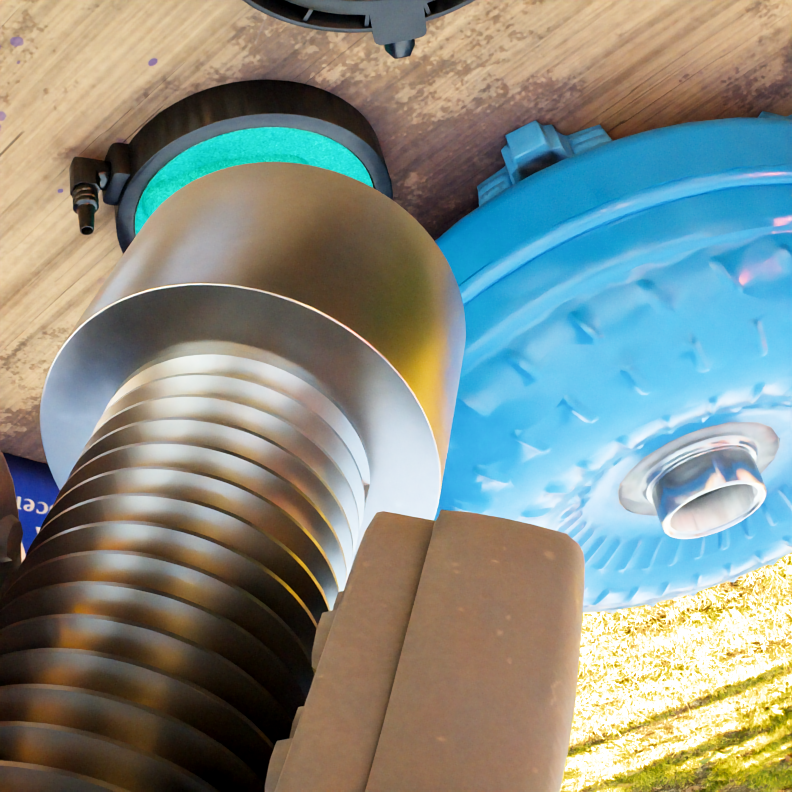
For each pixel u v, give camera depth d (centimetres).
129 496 6.7
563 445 45.8
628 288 43.1
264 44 41.8
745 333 43.0
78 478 7.3
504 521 6.0
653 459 52.0
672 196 43.5
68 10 38.6
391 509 8.6
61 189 45.5
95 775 5.3
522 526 6.0
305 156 44.3
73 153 44.1
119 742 5.3
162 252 8.3
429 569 5.5
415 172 49.0
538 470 46.9
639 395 44.1
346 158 44.8
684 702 334.5
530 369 44.5
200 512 6.7
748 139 44.5
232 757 5.7
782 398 46.7
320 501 7.5
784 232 43.0
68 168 44.7
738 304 42.6
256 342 7.9
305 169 9.2
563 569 5.7
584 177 44.8
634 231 43.5
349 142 44.1
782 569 261.5
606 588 58.9
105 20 39.3
